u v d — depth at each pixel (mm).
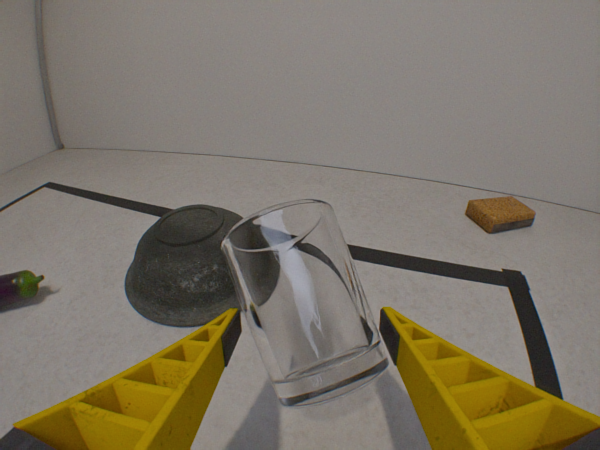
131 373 73
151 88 655
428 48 426
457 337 222
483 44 386
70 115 822
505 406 61
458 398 62
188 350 96
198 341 98
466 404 63
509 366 187
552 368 173
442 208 436
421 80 458
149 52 606
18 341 193
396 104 495
